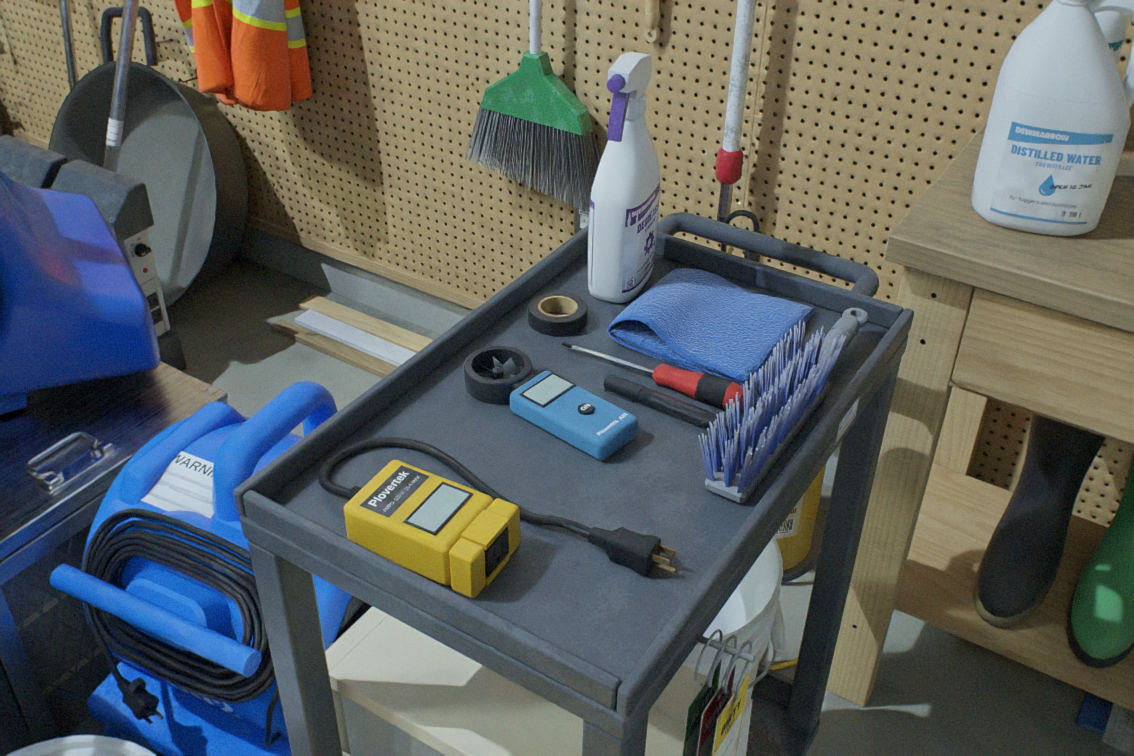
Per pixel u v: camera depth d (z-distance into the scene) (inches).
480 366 45.86
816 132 75.36
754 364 45.87
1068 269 51.96
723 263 52.17
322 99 99.65
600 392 45.15
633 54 46.24
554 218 91.70
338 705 47.91
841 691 73.60
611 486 40.56
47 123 125.49
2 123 130.63
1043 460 67.92
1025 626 67.75
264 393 100.01
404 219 101.48
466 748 43.48
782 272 50.82
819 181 77.02
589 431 41.48
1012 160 52.87
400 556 36.71
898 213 75.00
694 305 48.71
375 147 98.98
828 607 57.69
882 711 73.05
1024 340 53.77
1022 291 52.11
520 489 40.37
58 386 67.45
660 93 80.47
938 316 56.42
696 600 34.68
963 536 73.98
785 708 64.99
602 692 32.37
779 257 53.37
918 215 56.10
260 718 55.91
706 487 40.22
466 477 40.45
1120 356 51.58
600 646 34.57
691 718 36.51
